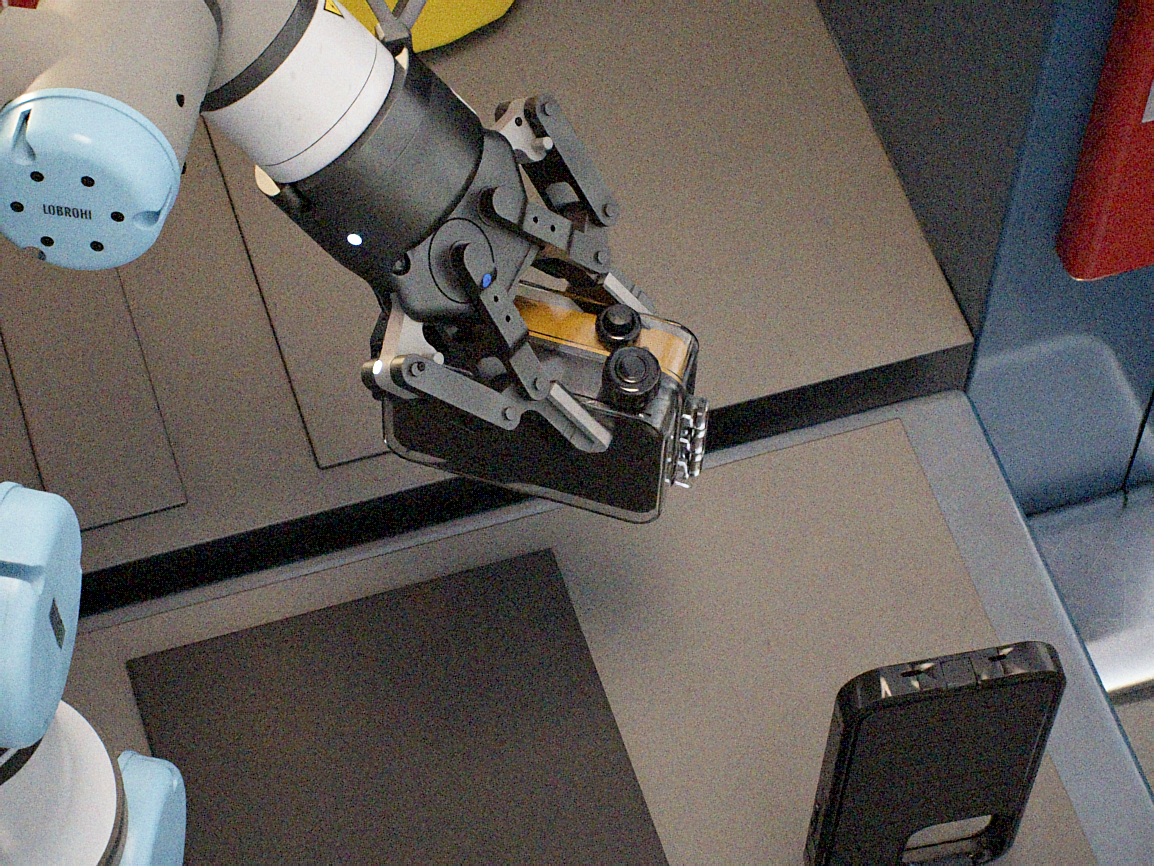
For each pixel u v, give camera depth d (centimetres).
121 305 148.6
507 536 142.6
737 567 142.2
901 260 152.0
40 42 104.9
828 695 138.9
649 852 134.1
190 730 136.4
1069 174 140.6
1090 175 139.1
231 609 140.1
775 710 138.4
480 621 139.8
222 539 142.6
